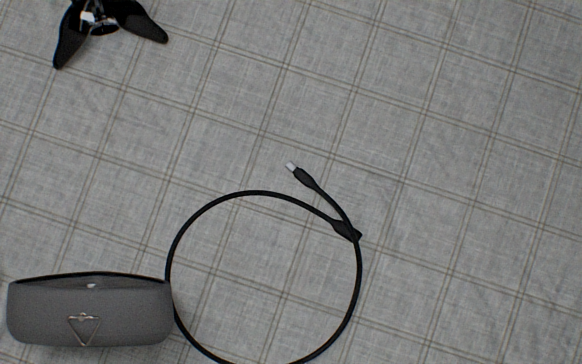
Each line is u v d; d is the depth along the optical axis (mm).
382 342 953
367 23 998
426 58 994
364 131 982
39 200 969
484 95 989
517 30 999
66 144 978
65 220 967
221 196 972
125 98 985
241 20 997
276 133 981
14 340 950
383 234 968
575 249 968
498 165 979
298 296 959
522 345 954
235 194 967
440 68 992
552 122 986
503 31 999
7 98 984
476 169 978
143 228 967
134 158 976
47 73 988
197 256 963
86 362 948
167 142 979
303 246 966
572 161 980
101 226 966
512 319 957
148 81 988
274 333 953
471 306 959
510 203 974
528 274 964
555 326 957
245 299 958
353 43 995
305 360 945
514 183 977
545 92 990
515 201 974
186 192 972
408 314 957
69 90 985
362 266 963
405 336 954
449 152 980
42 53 991
